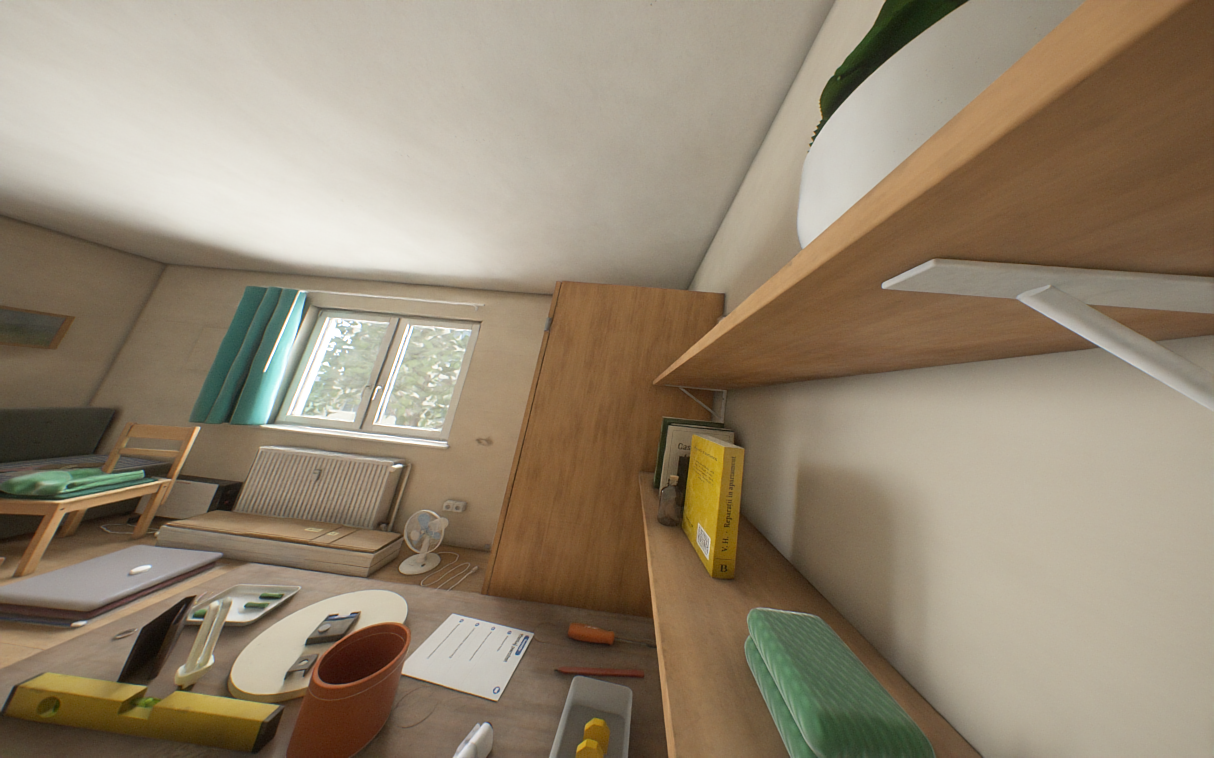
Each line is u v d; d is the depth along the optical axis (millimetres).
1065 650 153
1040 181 60
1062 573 159
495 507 1973
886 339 181
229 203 1427
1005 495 187
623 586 774
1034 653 164
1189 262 81
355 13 625
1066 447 165
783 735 169
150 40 719
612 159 939
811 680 172
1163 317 115
